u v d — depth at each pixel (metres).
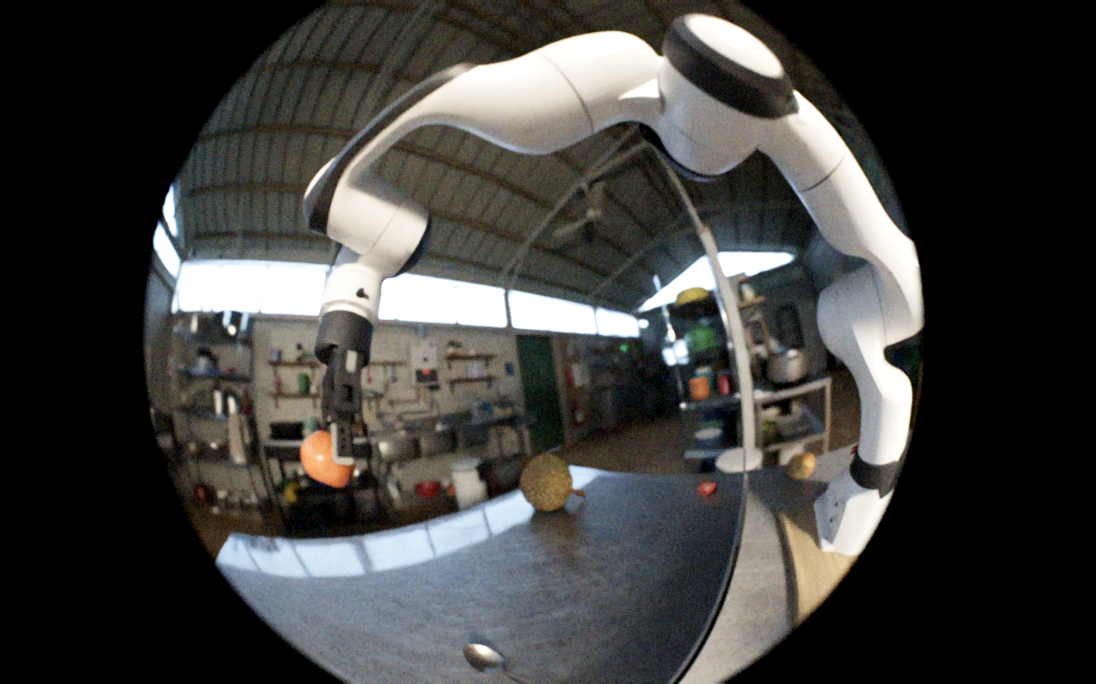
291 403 1.567
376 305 0.262
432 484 2.215
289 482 1.172
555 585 0.258
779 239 3.709
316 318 1.967
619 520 0.433
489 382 3.385
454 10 0.564
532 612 0.195
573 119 0.148
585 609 0.189
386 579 0.231
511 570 0.309
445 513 1.934
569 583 0.258
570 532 0.426
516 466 2.756
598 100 0.131
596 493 0.603
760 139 0.088
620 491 0.580
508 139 0.166
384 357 2.466
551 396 4.343
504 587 0.260
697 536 0.278
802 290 3.636
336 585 0.156
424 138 1.800
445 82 0.112
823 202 0.078
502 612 0.196
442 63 1.111
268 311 1.522
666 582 0.197
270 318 1.537
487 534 0.447
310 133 1.040
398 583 0.230
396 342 2.609
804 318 3.280
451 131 1.850
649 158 2.751
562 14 0.735
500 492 2.465
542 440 3.920
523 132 0.159
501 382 3.518
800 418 0.988
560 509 0.546
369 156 0.150
